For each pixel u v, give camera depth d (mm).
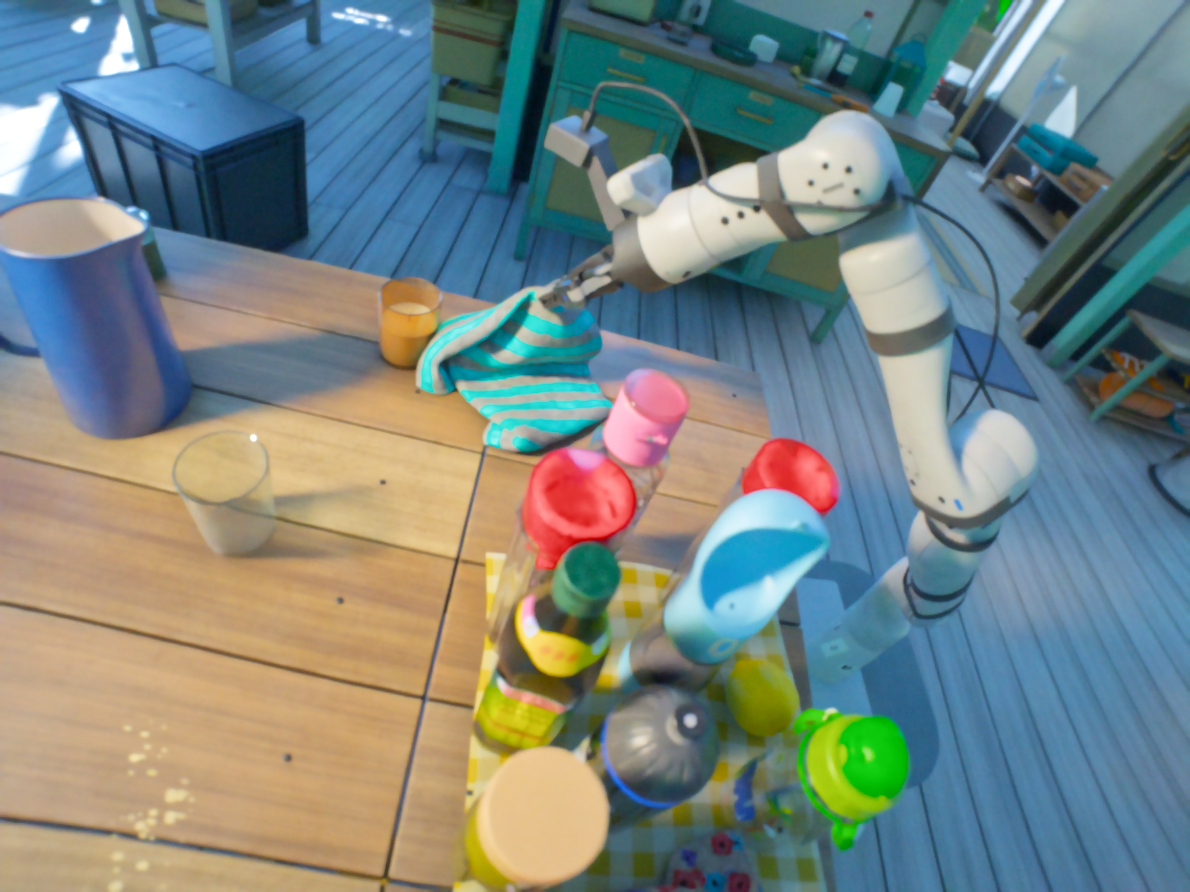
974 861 1206
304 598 499
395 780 428
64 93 1542
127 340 487
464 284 2069
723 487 714
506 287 2117
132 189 1704
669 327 2210
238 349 659
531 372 740
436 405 681
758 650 581
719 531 371
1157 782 1457
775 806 393
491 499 618
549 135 510
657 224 504
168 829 368
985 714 1464
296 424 614
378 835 401
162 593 466
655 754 334
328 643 481
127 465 530
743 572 428
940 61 2016
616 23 1725
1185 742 1570
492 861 268
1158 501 2402
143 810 370
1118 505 2289
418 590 534
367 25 3766
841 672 1030
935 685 1486
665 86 1757
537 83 2378
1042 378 2855
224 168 1563
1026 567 1881
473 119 2471
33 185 1858
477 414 689
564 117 1851
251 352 661
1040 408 2636
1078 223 2817
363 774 424
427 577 544
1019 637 1670
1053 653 1662
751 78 1707
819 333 2387
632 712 354
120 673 419
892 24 2097
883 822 1218
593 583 290
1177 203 2468
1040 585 1842
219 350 650
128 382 510
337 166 2403
